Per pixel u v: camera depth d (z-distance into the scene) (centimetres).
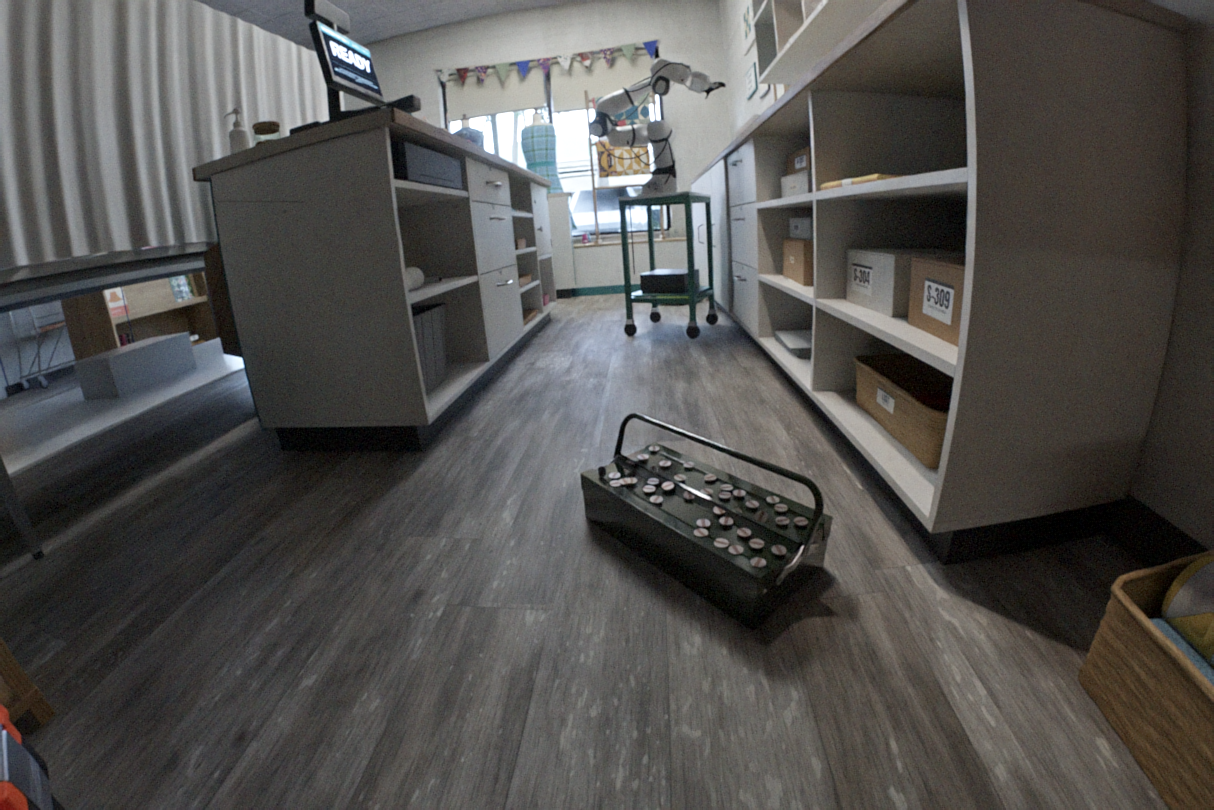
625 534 85.2
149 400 125.9
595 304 373.3
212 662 57.3
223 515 100.4
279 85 164.9
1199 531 43.6
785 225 171.7
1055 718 37.7
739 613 64.7
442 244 170.3
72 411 121.4
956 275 65.2
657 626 66.5
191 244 131.5
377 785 42.5
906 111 99.7
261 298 121.2
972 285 53.2
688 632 64.7
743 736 47.3
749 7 277.7
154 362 149.6
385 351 122.5
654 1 382.5
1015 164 47.8
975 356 55.9
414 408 126.7
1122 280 49.7
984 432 58.9
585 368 202.4
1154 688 28.7
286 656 60.5
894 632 57.9
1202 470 44.2
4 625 53.6
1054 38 41.6
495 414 158.0
